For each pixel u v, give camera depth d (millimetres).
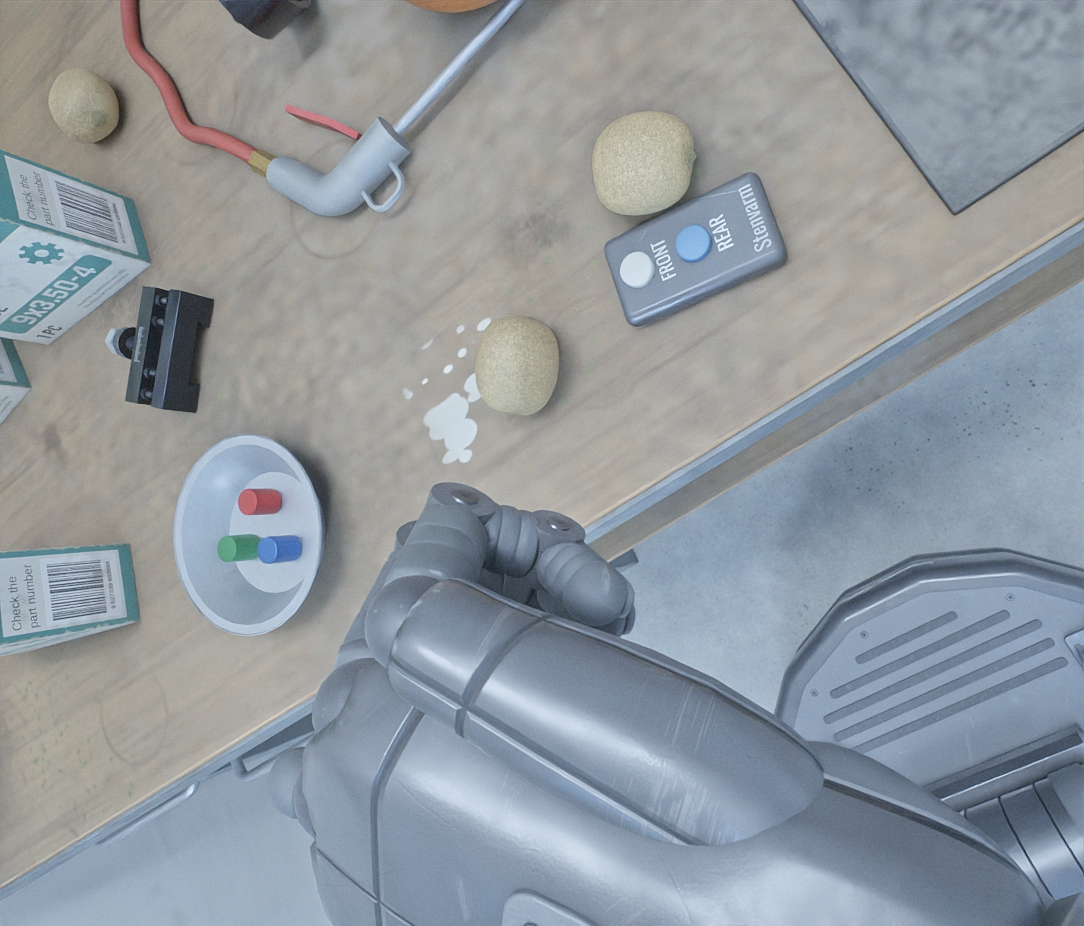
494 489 414
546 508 401
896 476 1109
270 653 474
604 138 356
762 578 1181
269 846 1109
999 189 320
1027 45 314
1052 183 312
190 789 638
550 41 412
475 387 420
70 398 566
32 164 482
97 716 538
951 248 327
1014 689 821
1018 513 1044
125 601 517
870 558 1119
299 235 480
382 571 153
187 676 503
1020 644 821
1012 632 823
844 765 101
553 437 401
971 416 1073
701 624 1217
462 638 107
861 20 342
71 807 545
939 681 851
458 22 438
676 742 97
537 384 369
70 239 483
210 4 524
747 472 931
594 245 396
